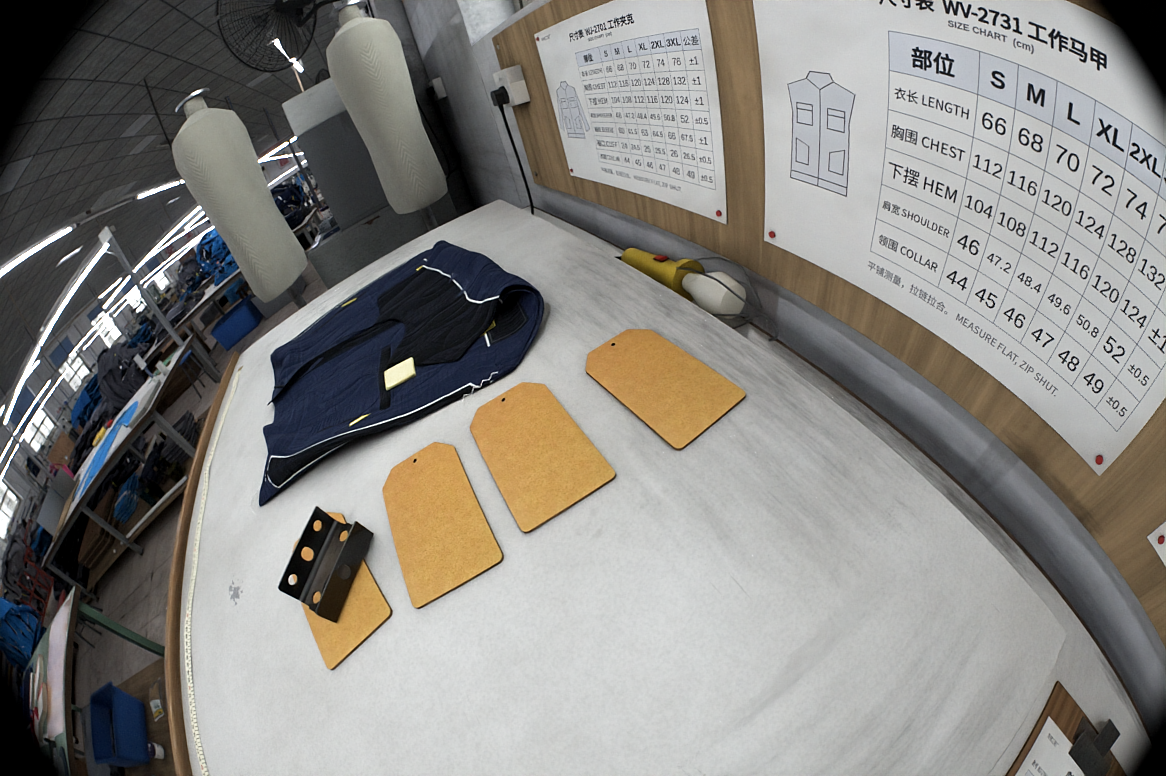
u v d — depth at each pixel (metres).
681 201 0.478
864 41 0.156
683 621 0.223
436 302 0.545
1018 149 0.109
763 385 0.332
